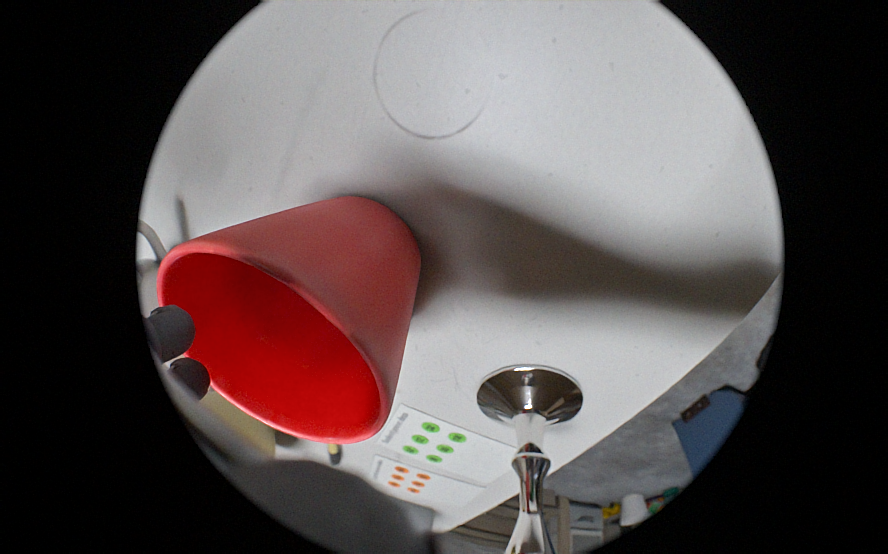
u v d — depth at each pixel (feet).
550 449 0.876
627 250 0.509
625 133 0.417
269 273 0.240
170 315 0.190
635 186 0.452
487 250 0.554
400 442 0.987
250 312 0.462
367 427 0.365
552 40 0.372
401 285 0.402
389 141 0.480
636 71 0.372
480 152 0.467
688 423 3.998
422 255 0.583
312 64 0.433
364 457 1.129
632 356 0.631
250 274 0.454
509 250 0.547
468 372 0.738
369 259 0.350
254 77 0.452
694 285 0.520
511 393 0.700
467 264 0.577
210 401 0.889
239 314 0.442
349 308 0.272
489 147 0.461
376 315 0.307
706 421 3.687
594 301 0.573
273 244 0.263
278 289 0.521
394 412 0.895
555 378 0.674
